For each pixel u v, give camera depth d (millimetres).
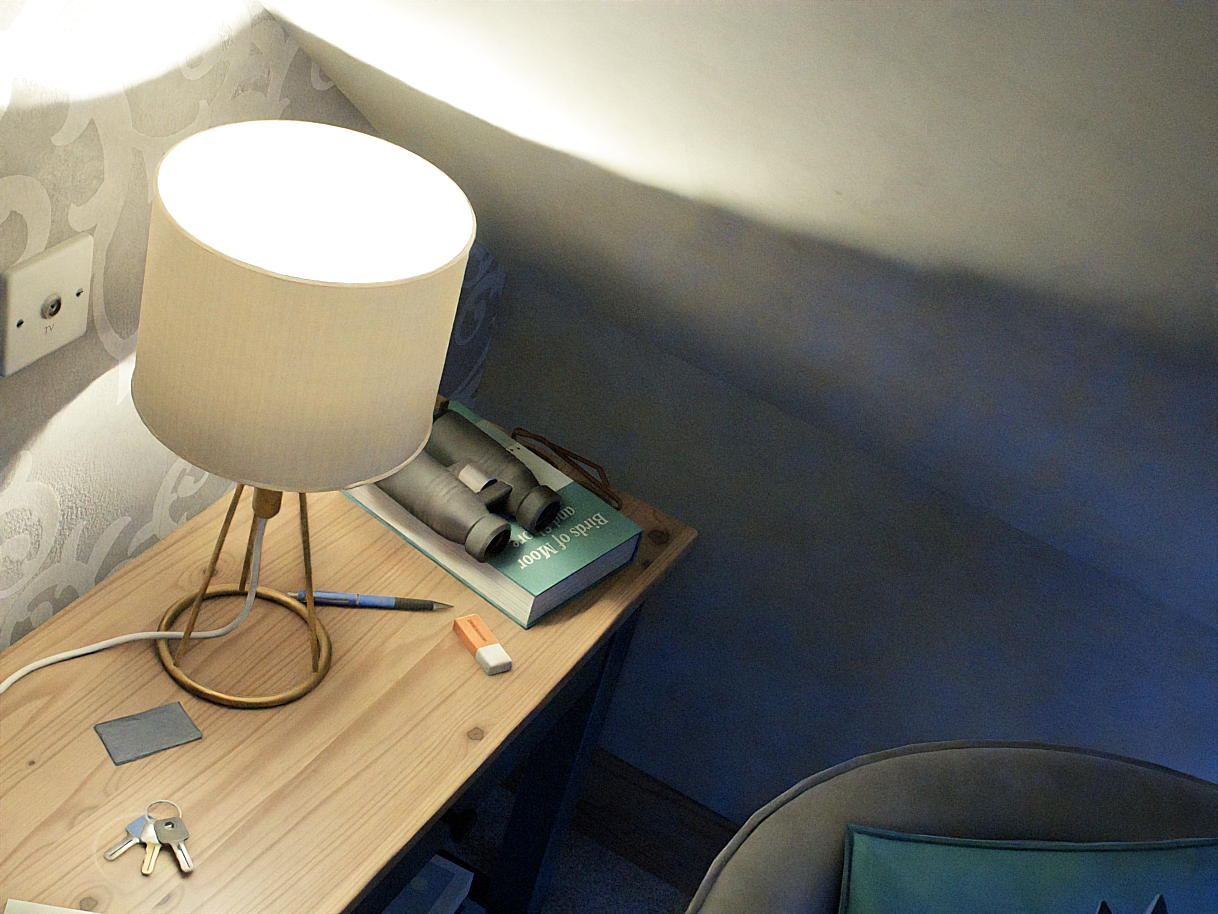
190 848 1272
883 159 917
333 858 1298
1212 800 1464
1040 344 1102
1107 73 671
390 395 1215
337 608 1515
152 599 1467
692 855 2233
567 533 1607
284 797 1333
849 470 1909
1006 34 687
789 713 2088
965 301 1099
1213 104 647
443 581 1576
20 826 1248
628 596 1622
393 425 1237
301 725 1396
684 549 1703
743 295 1440
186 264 1150
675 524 1725
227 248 1335
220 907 1237
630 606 1616
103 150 1238
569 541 1599
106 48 1187
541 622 1564
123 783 1304
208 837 1284
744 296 1441
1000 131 791
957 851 1320
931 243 1017
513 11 1008
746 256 1299
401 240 1335
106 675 1386
